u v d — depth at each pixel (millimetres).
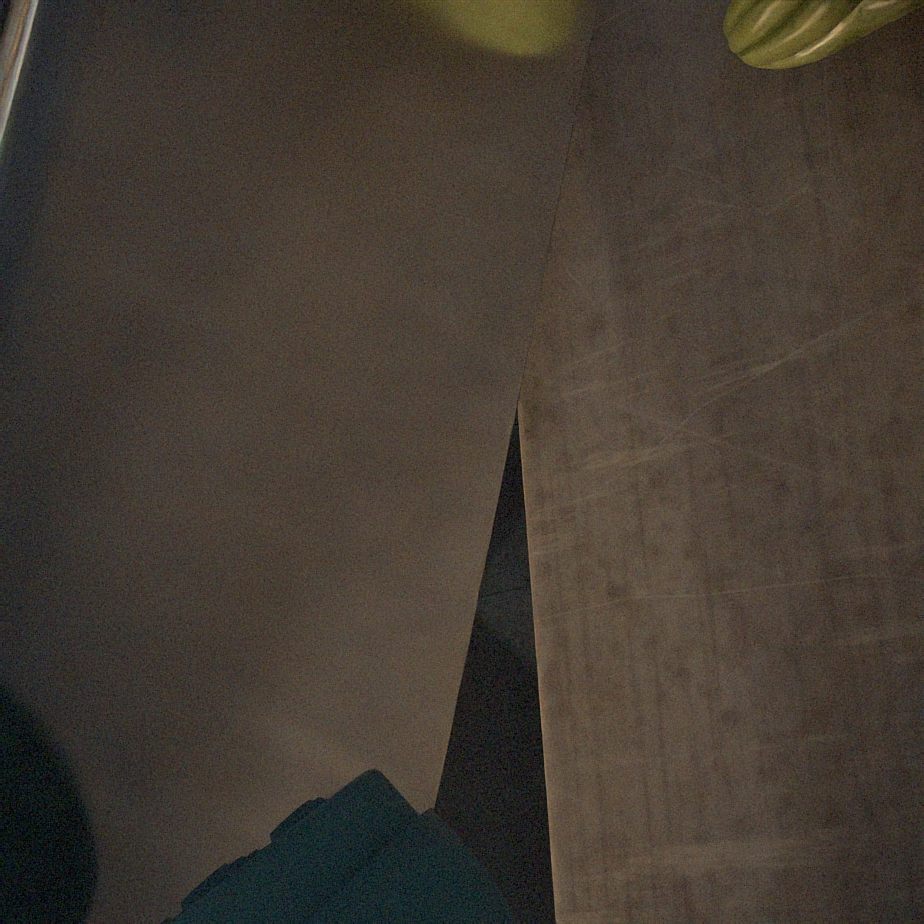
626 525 174
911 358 153
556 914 171
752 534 162
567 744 174
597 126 190
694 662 164
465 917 67
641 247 181
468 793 1136
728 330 169
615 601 173
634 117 185
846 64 165
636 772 167
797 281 164
